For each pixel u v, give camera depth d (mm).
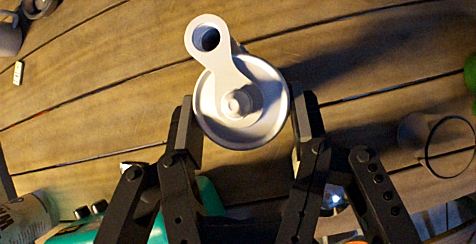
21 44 434
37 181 463
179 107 144
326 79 342
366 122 339
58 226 465
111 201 108
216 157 382
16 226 343
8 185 992
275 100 127
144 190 116
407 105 326
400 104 328
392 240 78
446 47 305
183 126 129
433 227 1014
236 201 384
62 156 437
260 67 127
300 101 126
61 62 416
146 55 384
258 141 131
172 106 385
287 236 83
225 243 90
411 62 318
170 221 93
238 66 129
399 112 329
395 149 335
